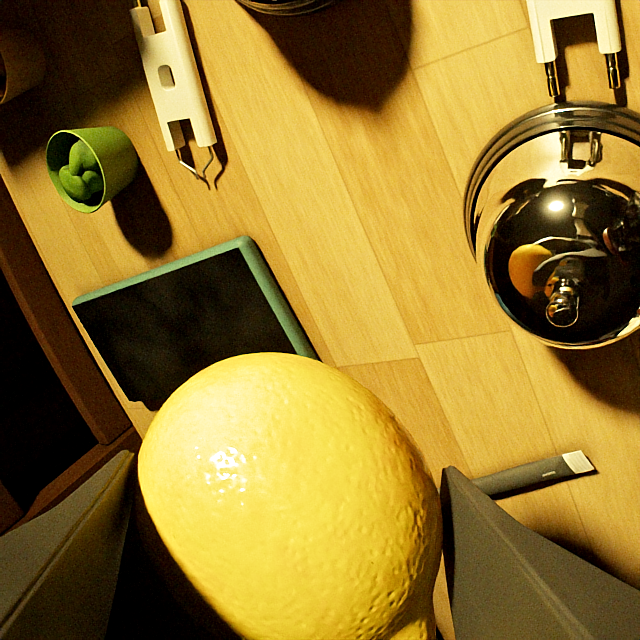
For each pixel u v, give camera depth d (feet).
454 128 0.680
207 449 0.332
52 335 1.714
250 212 0.831
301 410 0.356
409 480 0.359
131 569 6.663
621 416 0.722
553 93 0.607
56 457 6.282
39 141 0.962
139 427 1.140
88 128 0.838
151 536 0.328
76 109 0.900
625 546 0.791
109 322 0.997
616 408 0.721
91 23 0.831
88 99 0.882
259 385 0.370
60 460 6.266
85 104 0.889
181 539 0.313
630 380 0.701
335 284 0.817
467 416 0.811
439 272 0.750
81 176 0.818
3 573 0.216
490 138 0.668
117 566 0.331
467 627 0.332
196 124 0.781
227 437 0.336
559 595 0.257
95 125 0.894
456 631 0.346
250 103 0.771
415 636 0.330
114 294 0.964
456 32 0.643
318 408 0.362
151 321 0.949
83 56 0.858
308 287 0.837
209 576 0.305
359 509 0.324
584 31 0.594
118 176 0.834
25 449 3.960
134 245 0.950
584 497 0.787
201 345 0.919
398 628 0.323
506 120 0.655
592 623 0.235
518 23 0.616
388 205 0.745
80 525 0.273
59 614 0.236
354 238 0.780
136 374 1.020
